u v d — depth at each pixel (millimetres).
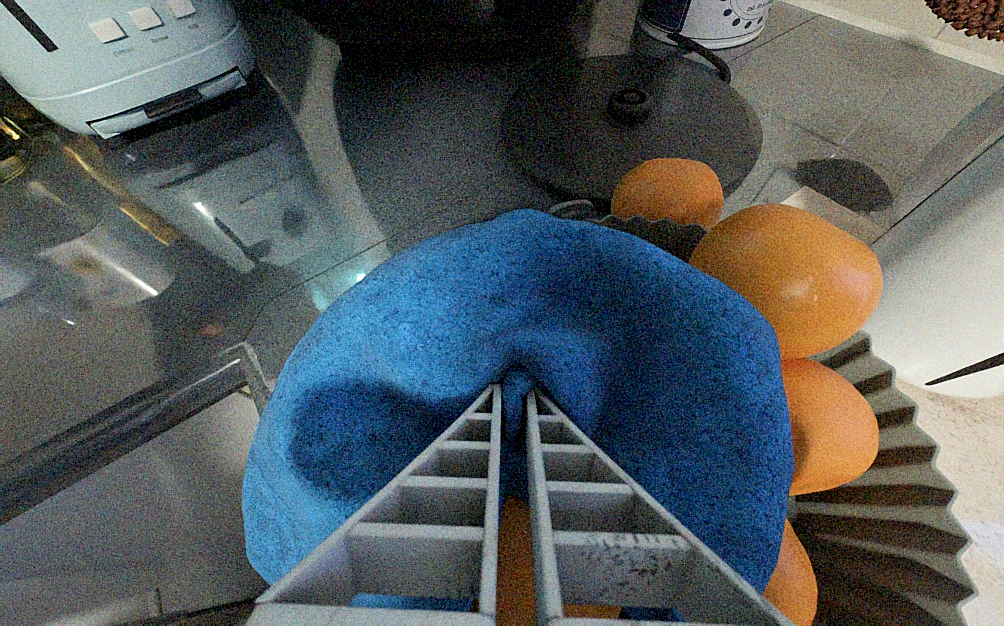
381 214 265
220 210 277
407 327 124
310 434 129
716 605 68
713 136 267
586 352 114
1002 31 223
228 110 348
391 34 321
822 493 150
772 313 119
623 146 267
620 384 130
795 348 123
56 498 231
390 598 107
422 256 123
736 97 290
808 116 295
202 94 316
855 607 120
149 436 214
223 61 312
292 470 129
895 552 121
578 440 101
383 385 136
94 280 248
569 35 387
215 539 393
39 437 194
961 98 296
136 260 255
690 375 104
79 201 292
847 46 345
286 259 248
